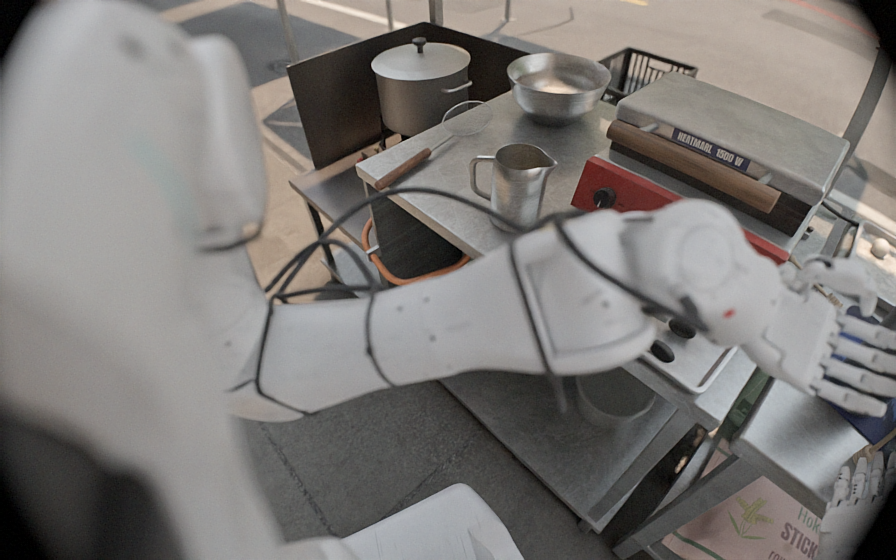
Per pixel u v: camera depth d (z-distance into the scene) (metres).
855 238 0.671
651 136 0.569
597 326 0.272
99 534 0.075
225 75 0.175
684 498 0.677
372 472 1.224
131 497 0.084
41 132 0.067
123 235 0.076
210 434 0.102
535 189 0.680
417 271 1.262
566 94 0.874
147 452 0.090
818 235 0.709
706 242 0.264
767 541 0.784
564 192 0.815
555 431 1.159
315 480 1.212
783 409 0.498
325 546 0.288
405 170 0.865
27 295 0.054
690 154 0.537
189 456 0.094
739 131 0.600
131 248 0.077
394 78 1.088
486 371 1.295
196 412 0.096
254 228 2.001
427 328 0.312
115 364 0.069
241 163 0.184
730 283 0.267
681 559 0.861
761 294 0.275
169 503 0.090
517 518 1.123
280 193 2.183
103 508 0.079
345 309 0.357
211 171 0.176
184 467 0.095
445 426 1.311
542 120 0.971
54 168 0.066
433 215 0.785
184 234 0.105
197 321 0.107
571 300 0.274
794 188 0.531
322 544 0.288
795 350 0.311
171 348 0.086
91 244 0.067
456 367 0.324
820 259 0.297
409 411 1.350
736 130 0.602
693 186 0.653
